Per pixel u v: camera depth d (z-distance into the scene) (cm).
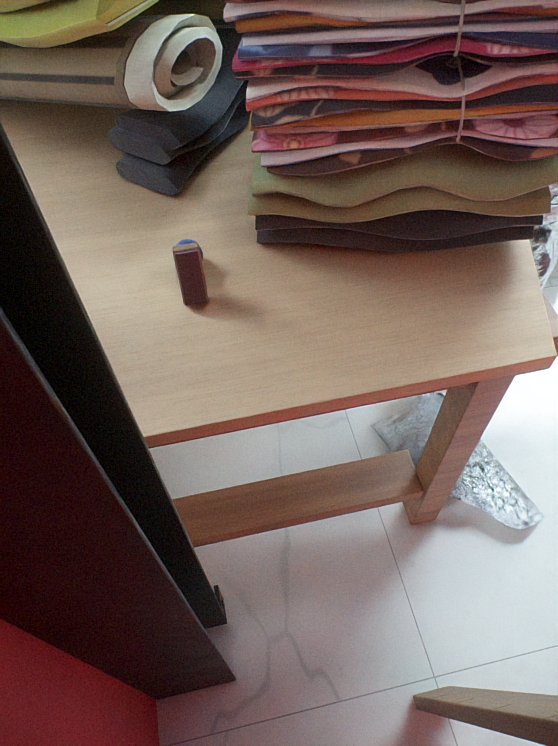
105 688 52.2
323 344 50.1
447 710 57.8
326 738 69.8
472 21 40.1
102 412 31.4
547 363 49.6
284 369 48.6
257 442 94.2
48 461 20.9
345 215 51.8
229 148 68.0
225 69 63.7
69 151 68.4
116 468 36.7
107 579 32.5
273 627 77.4
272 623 77.7
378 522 85.7
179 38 53.4
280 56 42.3
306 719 71.0
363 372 48.3
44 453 20.5
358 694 72.5
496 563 81.8
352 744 69.4
